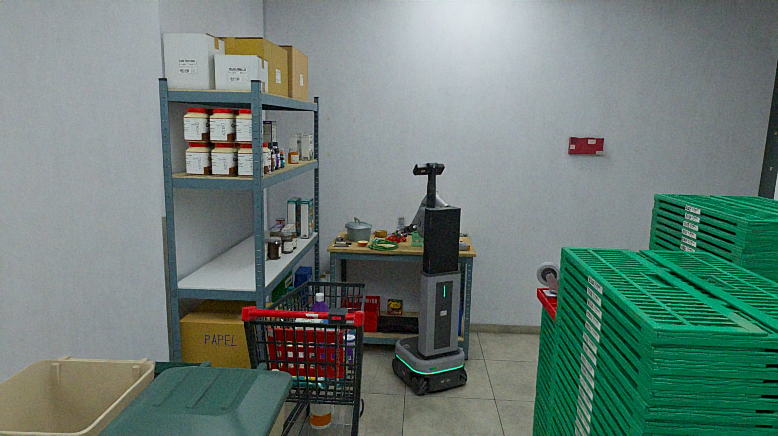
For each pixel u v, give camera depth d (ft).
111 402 6.820
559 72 13.755
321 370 7.846
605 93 13.776
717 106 13.664
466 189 14.429
